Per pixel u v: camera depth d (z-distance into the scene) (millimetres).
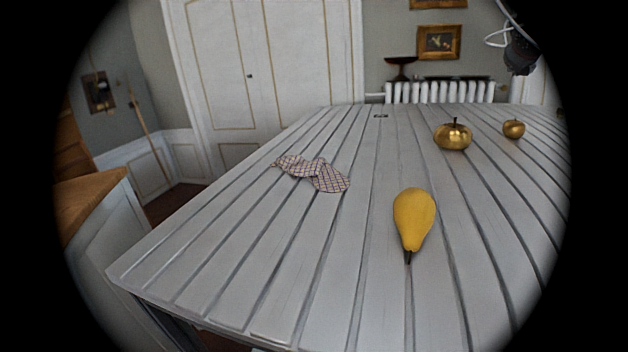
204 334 1039
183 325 426
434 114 994
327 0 1422
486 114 930
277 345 228
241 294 276
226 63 1859
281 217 415
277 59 1715
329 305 253
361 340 213
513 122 615
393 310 238
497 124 777
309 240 353
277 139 862
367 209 409
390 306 242
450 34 1274
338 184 495
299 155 655
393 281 271
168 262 336
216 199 498
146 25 1912
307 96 1777
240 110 2026
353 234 355
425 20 1302
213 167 2442
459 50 1282
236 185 550
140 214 758
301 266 309
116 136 1987
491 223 335
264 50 1710
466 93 1294
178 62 1965
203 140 2302
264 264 318
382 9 1350
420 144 667
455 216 363
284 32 1606
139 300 362
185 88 2071
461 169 504
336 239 349
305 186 510
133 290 306
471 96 1241
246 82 1878
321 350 209
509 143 610
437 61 1387
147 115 2285
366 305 247
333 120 1041
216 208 465
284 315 247
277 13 1557
